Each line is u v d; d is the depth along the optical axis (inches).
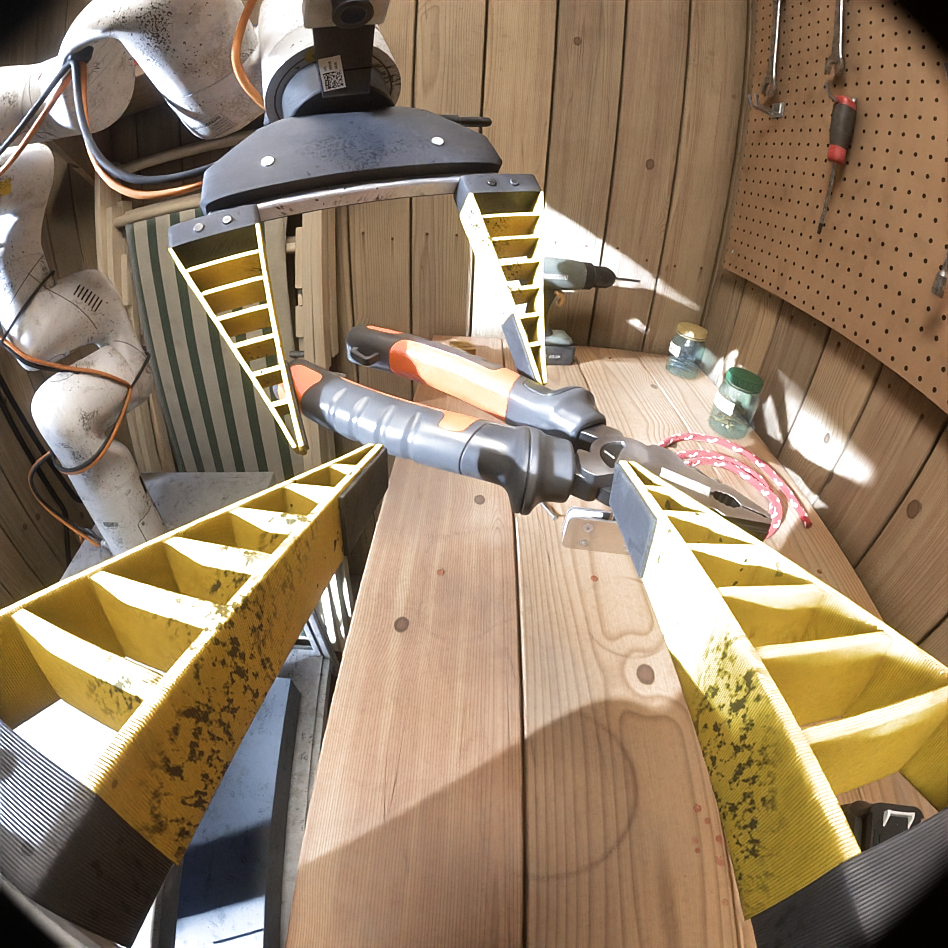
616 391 29.92
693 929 6.07
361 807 9.39
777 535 18.46
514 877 7.96
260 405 36.78
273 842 23.85
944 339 10.37
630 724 11.60
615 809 9.41
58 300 13.07
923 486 12.44
